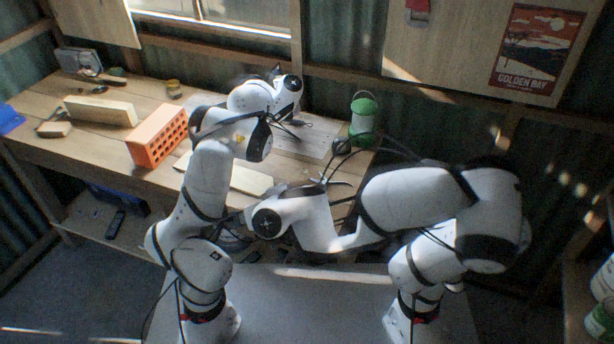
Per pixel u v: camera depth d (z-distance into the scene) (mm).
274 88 1507
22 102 1835
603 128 1353
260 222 884
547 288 1788
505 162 721
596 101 1360
